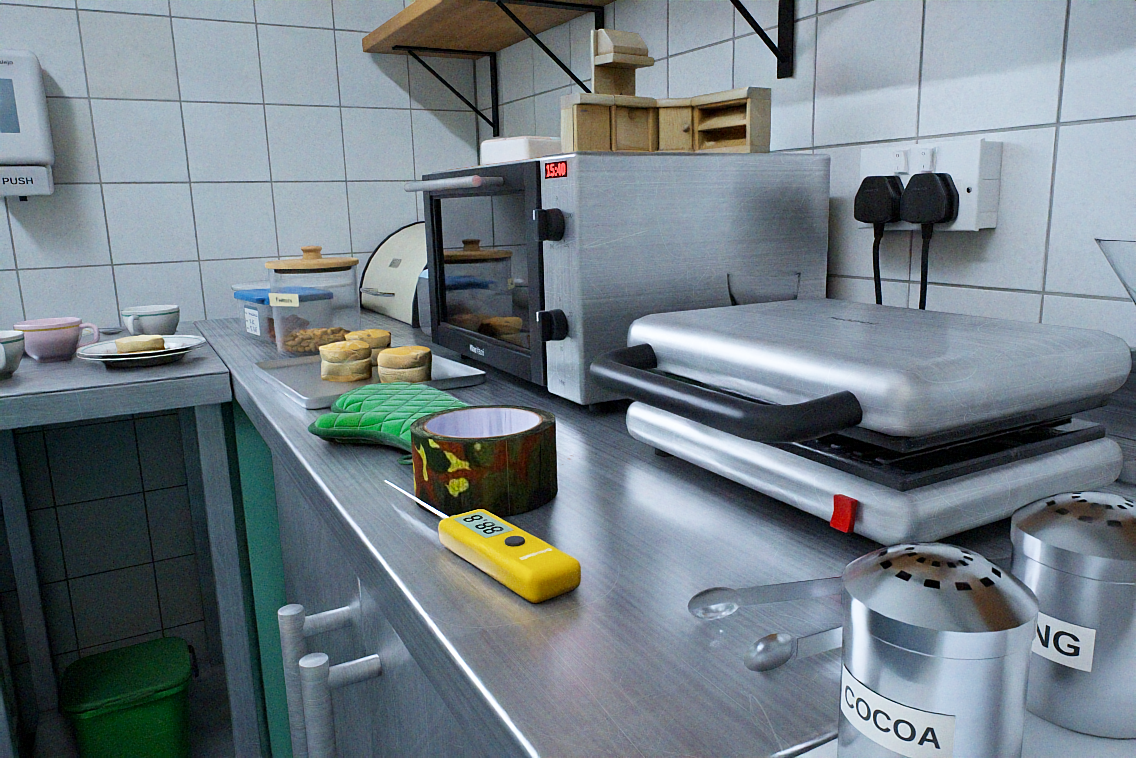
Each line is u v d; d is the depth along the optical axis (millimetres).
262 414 905
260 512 1229
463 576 483
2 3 1440
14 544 1522
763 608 437
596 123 960
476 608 444
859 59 933
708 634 412
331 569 808
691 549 513
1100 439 563
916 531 466
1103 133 716
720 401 494
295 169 1717
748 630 415
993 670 265
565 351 829
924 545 295
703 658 390
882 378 464
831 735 336
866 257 958
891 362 472
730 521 556
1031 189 777
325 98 1722
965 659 264
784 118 1046
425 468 578
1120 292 719
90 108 1528
